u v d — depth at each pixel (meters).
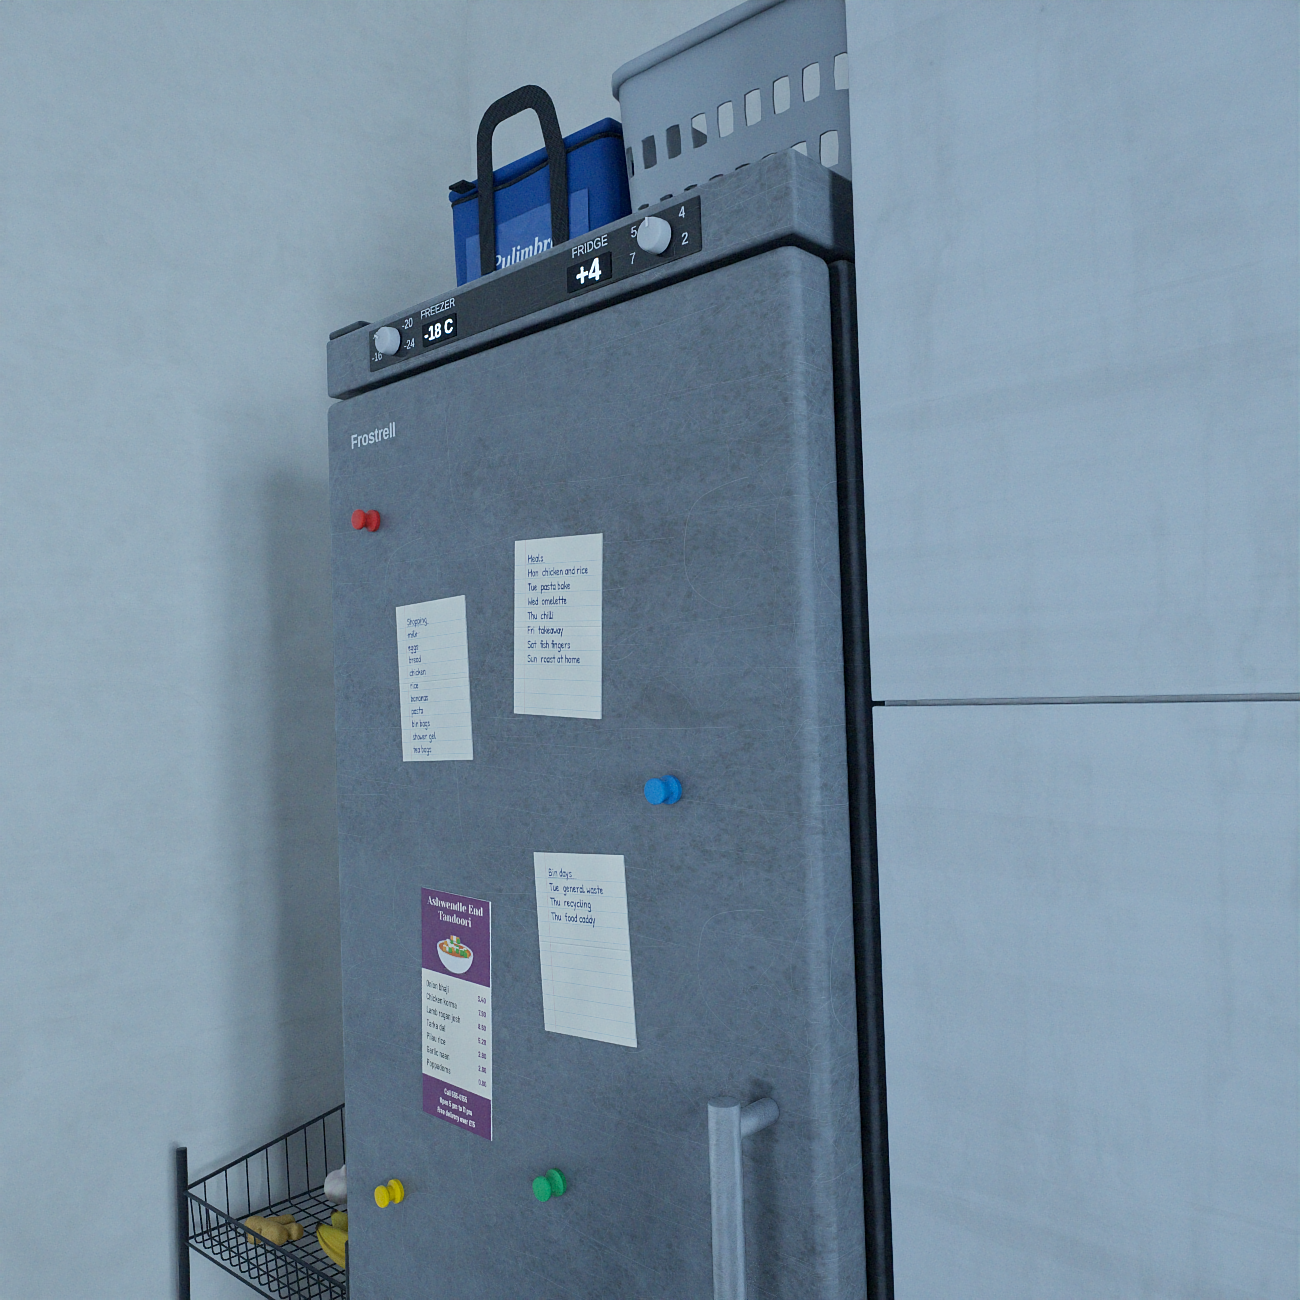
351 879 1.151
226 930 1.614
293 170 1.744
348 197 1.814
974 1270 0.735
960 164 0.740
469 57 2.005
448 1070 1.041
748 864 0.809
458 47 1.993
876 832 0.830
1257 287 0.621
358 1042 1.143
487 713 1.005
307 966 1.705
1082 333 0.686
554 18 1.856
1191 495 0.645
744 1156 0.812
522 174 1.212
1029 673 0.709
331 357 1.181
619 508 0.894
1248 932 0.625
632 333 0.884
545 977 0.952
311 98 1.772
